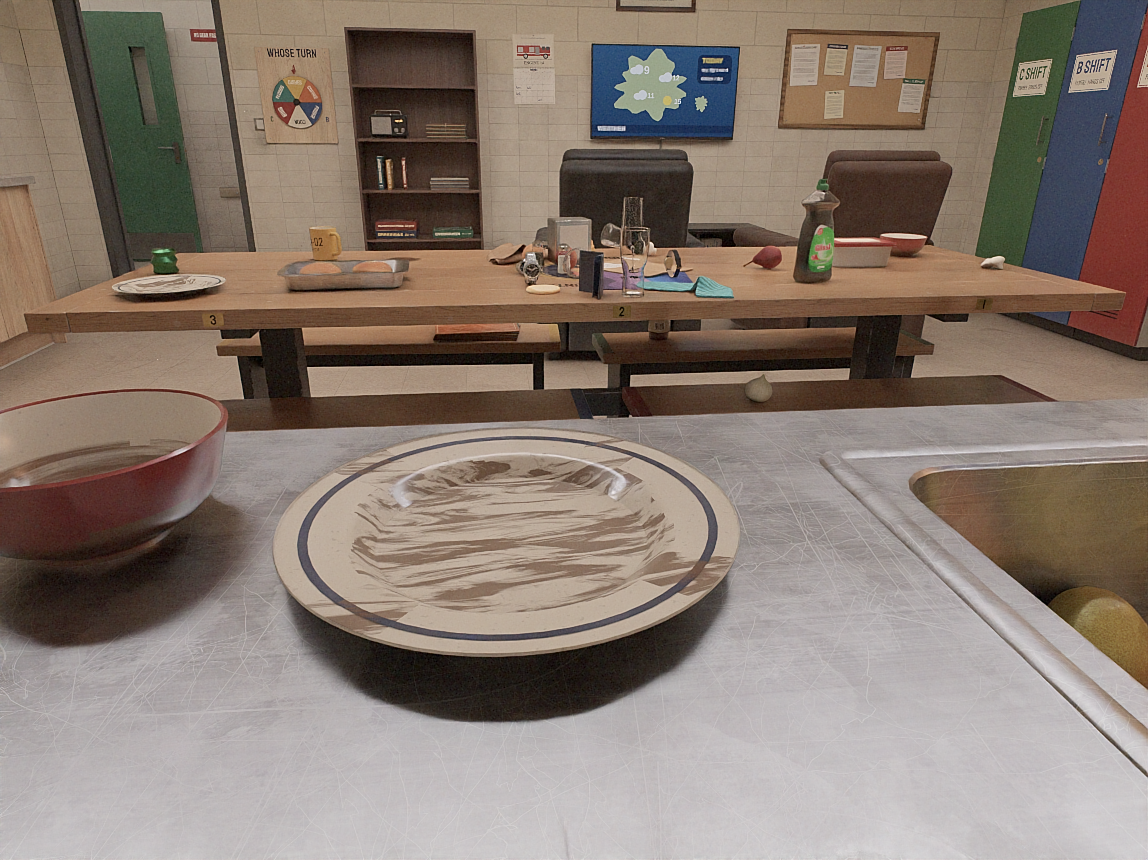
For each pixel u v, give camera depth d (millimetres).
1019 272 2230
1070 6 4381
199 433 476
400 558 405
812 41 5513
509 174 5607
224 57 5097
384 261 2082
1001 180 5018
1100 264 4237
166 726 296
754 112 5658
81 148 5203
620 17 5313
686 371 2697
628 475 479
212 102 6731
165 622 359
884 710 307
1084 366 3979
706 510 427
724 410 1986
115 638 347
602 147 5617
